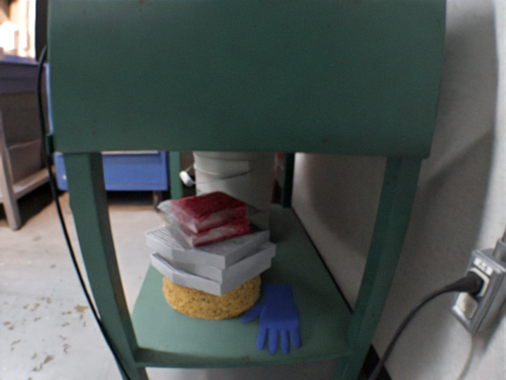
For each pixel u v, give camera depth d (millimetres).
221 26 280
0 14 1377
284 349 493
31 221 1330
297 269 767
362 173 738
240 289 579
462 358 349
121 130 302
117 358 419
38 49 286
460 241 388
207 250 536
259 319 578
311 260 813
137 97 293
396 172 384
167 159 1517
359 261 744
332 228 951
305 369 671
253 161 795
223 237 570
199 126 314
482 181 346
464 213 382
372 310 462
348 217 825
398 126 344
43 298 807
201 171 832
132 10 260
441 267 428
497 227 317
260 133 326
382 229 421
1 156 1079
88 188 328
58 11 245
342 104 326
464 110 375
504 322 286
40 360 578
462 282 292
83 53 267
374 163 673
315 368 674
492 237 325
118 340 416
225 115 314
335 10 287
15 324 669
